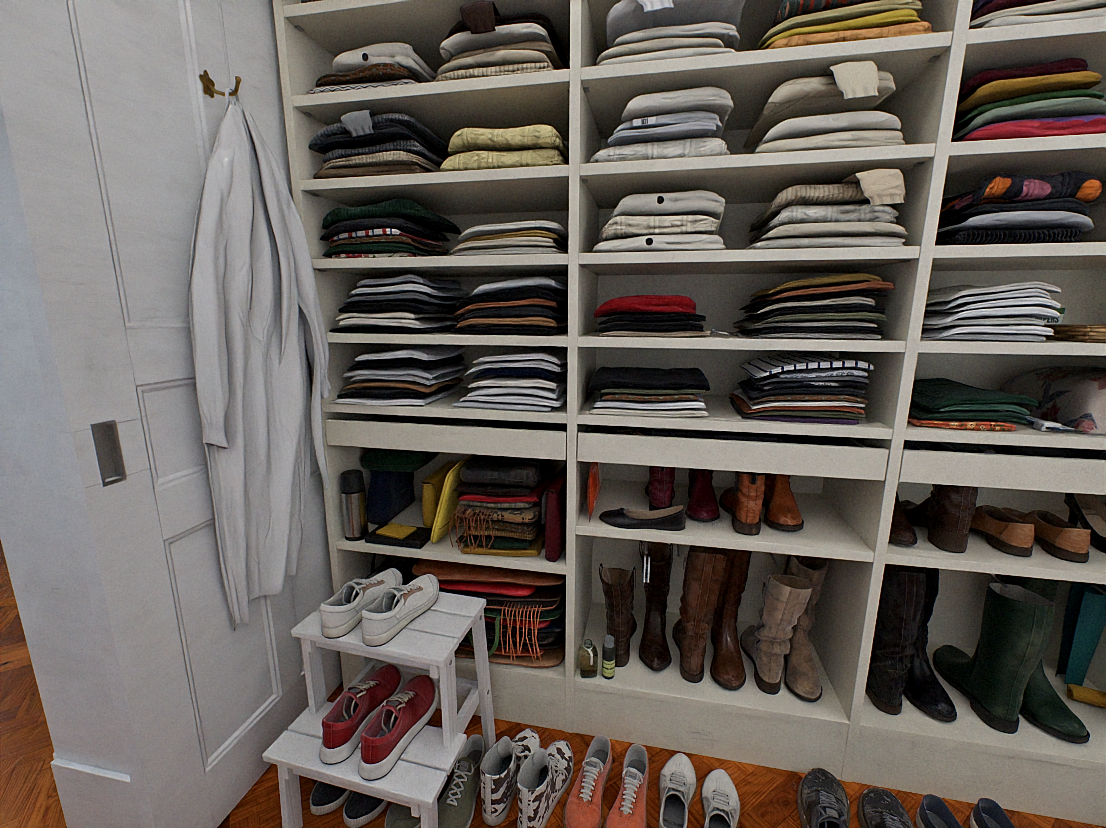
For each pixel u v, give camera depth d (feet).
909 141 3.578
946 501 3.832
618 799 3.963
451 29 3.818
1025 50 3.161
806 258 3.515
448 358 5.031
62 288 2.698
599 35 4.173
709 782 4.140
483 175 3.859
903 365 3.521
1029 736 4.029
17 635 6.164
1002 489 4.722
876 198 3.268
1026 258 3.370
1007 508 4.401
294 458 4.104
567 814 3.894
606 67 3.528
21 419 3.027
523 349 5.062
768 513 4.359
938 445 4.252
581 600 4.938
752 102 3.957
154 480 3.258
